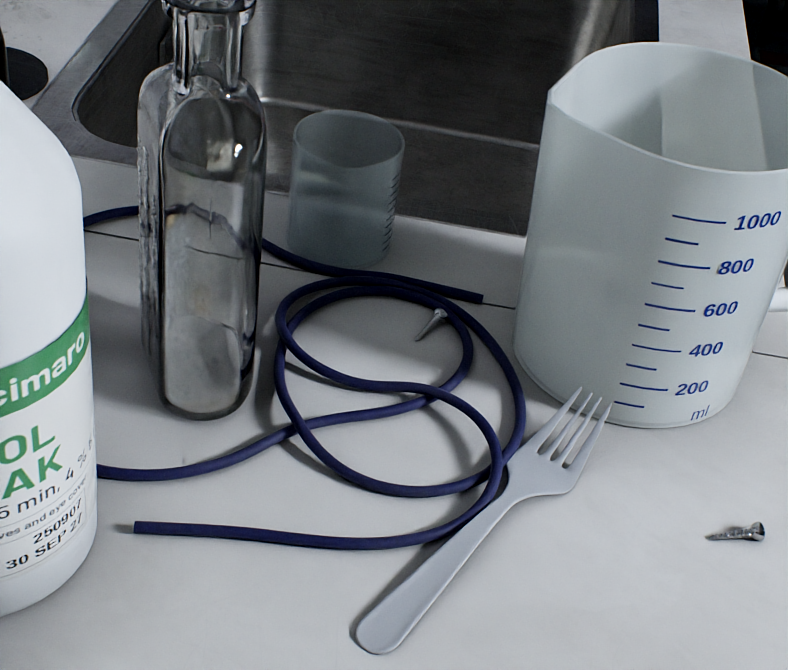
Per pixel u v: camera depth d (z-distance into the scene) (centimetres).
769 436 57.5
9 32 78.9
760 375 60.9
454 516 51.3
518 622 47.5
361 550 49.3
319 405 55.5
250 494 50.9
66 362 40.1
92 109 75.8
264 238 64.1
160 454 52.1
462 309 61.4
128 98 82.3
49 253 37.0
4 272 35.8
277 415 54.7
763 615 49.2
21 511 41.9
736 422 58.0
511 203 106.1
